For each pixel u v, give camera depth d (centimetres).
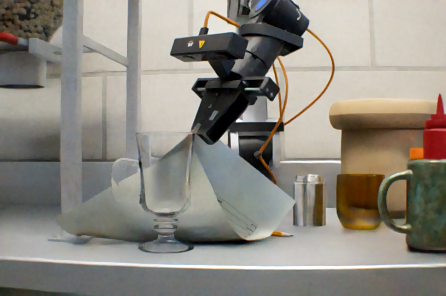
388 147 99.2
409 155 99.7
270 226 84.0
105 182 127.4
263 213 84.7
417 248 67.2
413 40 122.8
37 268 64.2
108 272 63.3
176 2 128.4
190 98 127.8
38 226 92.3
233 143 104.6
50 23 96.0
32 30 94.0
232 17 107.1
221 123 77.2
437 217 65.3
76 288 63.7
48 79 131.4
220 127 76.8
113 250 71.4
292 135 125.4
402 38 123.1
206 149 76.8
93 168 127.7
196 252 70.6
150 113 128.7
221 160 79.2
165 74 128.5
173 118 128.2
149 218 75.6
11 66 93.6
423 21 122.6
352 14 124.3
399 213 99.7
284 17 80.9
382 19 123.6
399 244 73.4
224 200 83.2
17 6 90.5
